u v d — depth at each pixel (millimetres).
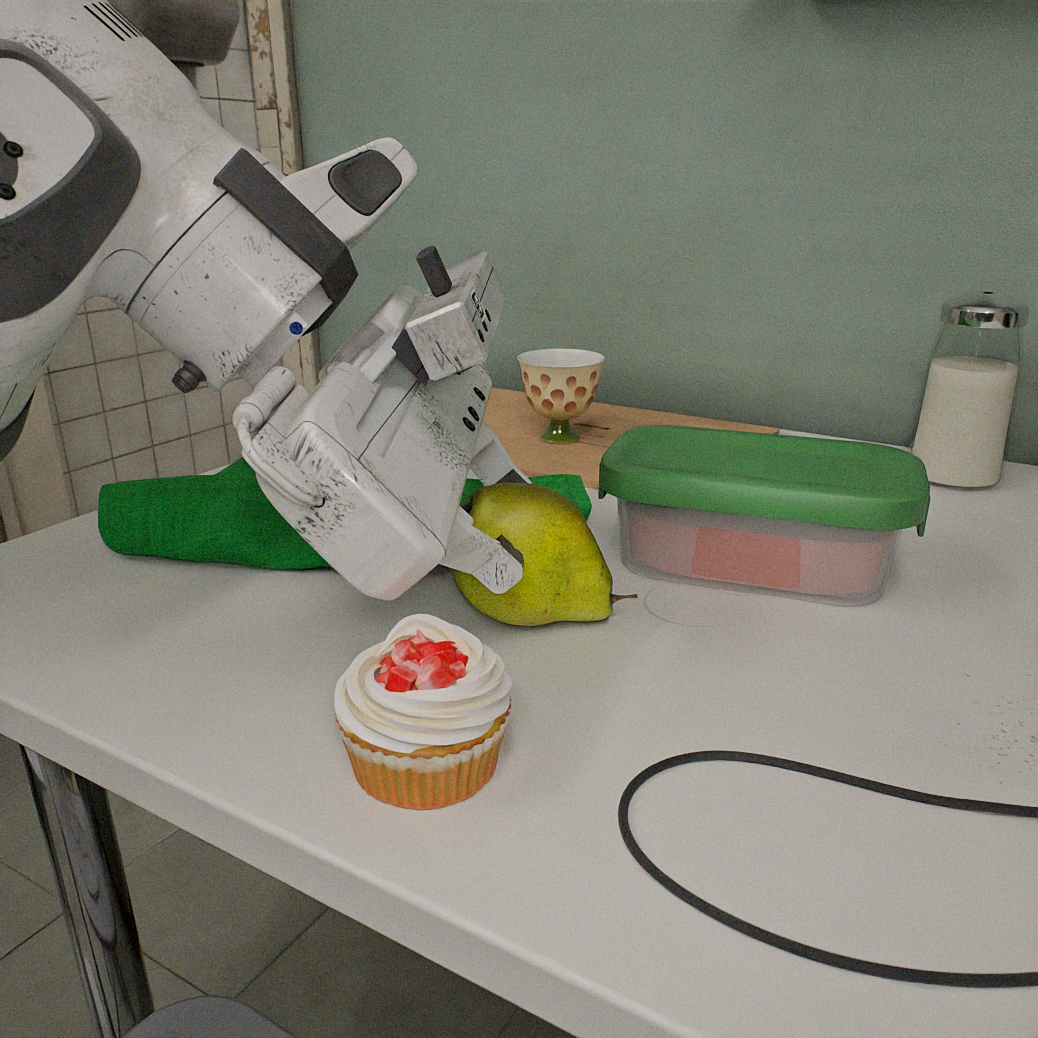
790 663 418
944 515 592
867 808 325
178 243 334
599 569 434
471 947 277
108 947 576
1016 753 355
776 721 375
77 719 376
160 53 347
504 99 820
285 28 907
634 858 300
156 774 345
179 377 365
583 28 762
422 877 293
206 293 341
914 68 649
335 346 1026
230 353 353
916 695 393
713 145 739
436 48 839
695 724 373
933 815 321
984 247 663
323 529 326
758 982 256
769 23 688
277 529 527
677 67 733
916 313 702
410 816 321
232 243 338
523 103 812
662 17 727
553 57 784
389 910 293
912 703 387
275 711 382
